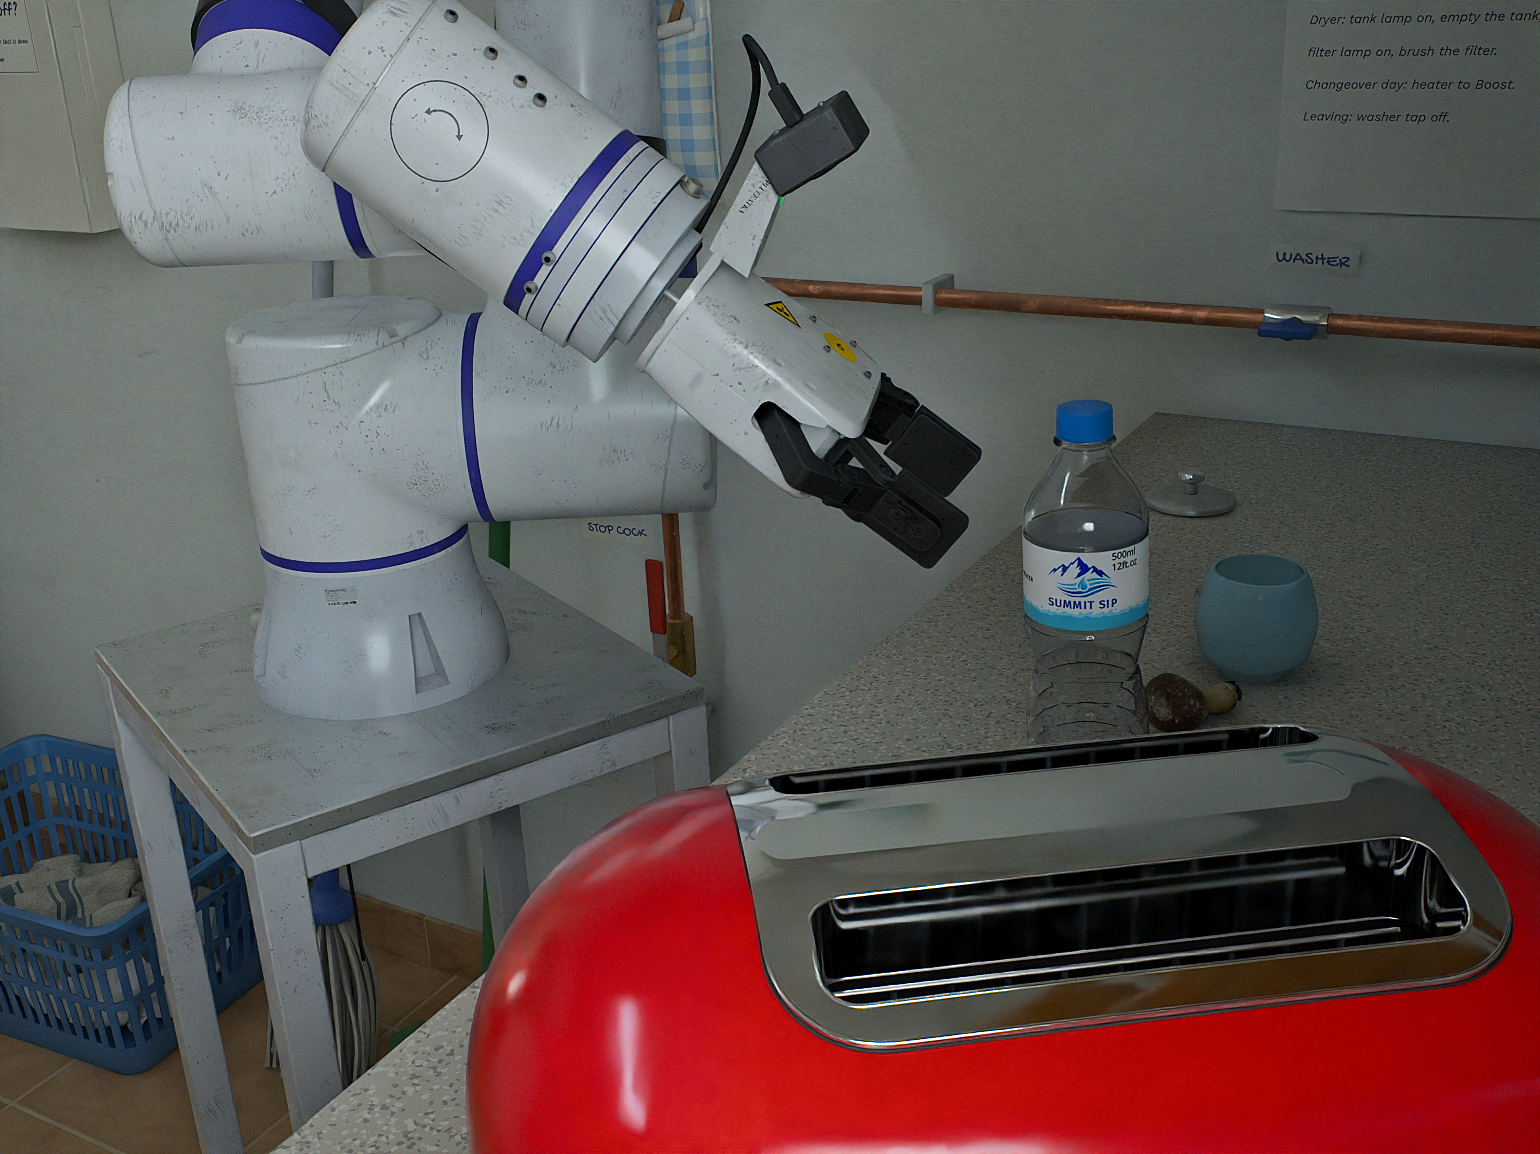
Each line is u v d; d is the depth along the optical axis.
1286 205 1.364
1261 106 1.350
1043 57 1.426
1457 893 0.369
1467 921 0.362
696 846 0.394
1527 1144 0.338
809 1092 0.334
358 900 2.305
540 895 0.413
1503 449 1.331
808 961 0.354
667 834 0.404
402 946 2.291
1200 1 1.345
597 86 1.142
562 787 1.192
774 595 1.770
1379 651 0.976
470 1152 0.385
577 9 1.132
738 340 0.725
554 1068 0.354
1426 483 1.260
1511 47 1.243
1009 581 1.108
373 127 0.707
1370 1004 0.349
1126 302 1.417
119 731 1.368
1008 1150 0.329
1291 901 0.385
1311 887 0.384
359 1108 0.627
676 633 1.786
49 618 2.463
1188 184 1.401
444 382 1.155
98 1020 2.038
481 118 0.706
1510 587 1.059
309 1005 1.117
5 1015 2.138
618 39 1.145
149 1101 2.031
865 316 1.599
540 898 0.410
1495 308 1.313
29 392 2.300
